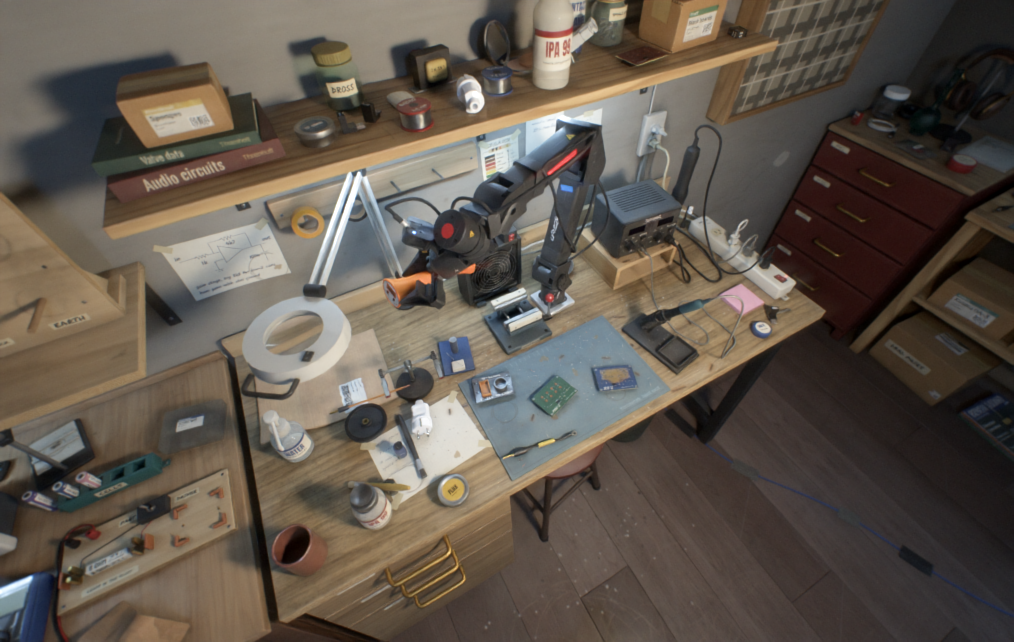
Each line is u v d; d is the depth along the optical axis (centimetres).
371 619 102.5
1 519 78.0
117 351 69.4
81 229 75.4
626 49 90.2
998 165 147.2
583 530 153.7
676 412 181.9
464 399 96.8
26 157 65.9
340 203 79.4
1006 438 168.8
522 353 104.1
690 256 124.9
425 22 79.9
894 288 184.1
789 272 208.4
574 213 93.5
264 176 62.4
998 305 151.4
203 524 80.0
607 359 102.6
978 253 179.0
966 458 167.6
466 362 102.1
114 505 83.6
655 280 119.1
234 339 101.8
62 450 89.6
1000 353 153.2
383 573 85.2
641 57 84.2
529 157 77.9
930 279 163.1
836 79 144.2
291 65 74.4
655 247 116.0
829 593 140.5
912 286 168.8
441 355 103.5
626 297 115.3
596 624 136.4
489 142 102.8
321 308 70.2
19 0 55.9
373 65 80.4
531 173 75.2
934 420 177.7
